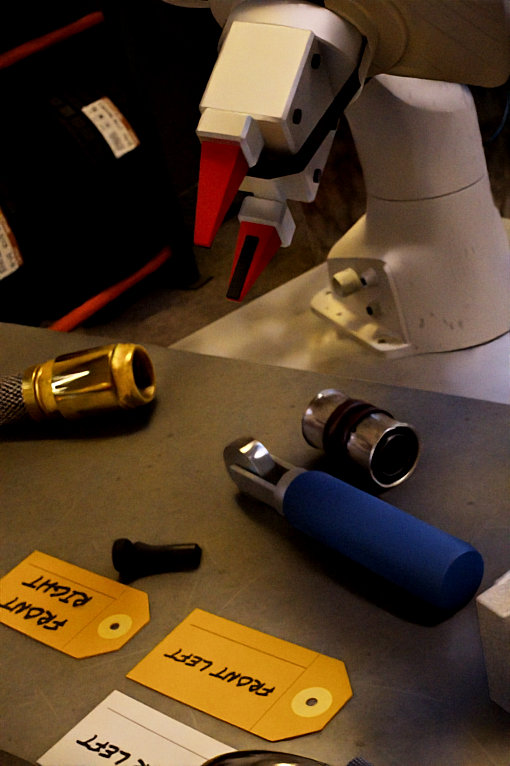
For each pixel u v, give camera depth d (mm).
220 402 758
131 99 2924
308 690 508
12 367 887
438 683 493
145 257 3066
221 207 406
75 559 643
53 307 3310
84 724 523
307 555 596
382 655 518
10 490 726
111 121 2781
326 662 521
